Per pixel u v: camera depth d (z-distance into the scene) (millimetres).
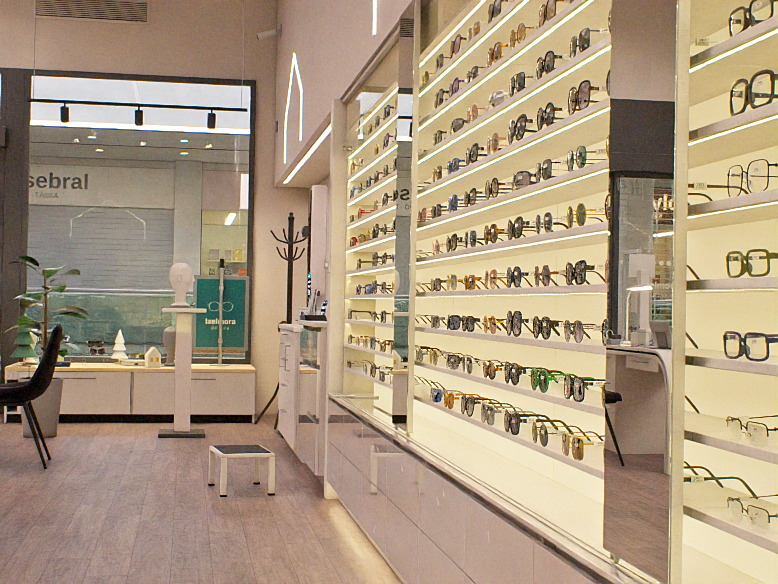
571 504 2685
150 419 9604
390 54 4726
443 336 4402
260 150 10518
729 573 2005
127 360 9794
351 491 5074
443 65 3920
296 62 8524
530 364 3283
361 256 5995
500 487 2921
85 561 4448
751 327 2003
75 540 4834
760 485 1960
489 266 3752
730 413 2073
